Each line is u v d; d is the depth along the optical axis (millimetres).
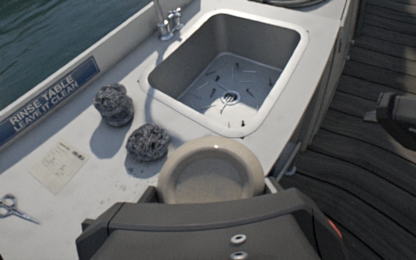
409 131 249
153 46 786
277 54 719
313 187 817
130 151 477
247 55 812
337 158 875
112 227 93
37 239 361
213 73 817
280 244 55
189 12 882
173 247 73
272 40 715
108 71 748
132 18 783
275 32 697
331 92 1026
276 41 705
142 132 499
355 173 747
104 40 727
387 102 271
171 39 788
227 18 817
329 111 1150
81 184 464
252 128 457
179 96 779
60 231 375
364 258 589
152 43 800
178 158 159
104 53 733
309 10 797
